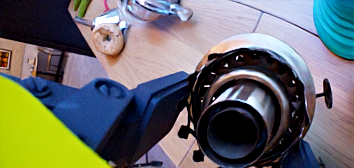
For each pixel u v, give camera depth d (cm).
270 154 9.1
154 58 39.3
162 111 6.7
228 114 9.2
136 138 6.2
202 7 32.1
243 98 5.8
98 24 46.9
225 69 9.3
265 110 5.8
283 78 8.0
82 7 78.7
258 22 24.8
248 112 5.8
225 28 28.3
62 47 147.5
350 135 14.7
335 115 15.9
